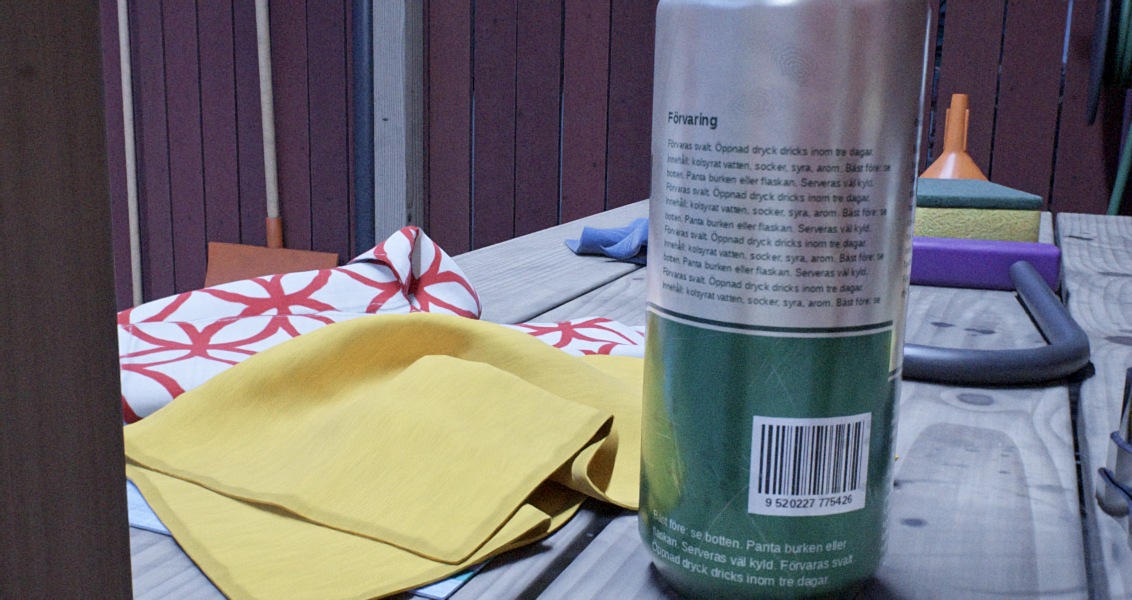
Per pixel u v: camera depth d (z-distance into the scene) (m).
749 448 0.230
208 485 0.306
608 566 0.270
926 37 0.227
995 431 0.380
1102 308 0.591
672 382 0.240
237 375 0.347
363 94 2.735
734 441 0.231
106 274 0.101
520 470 0.294
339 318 0.430
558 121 2.632
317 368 0.349
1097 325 0.549
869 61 0.216
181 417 0.338
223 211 3.075
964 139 0.950
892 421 0.241
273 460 0.323
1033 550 0.284
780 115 0.217
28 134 0.091
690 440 0.237
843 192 0.219
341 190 2.908
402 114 2.687
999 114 2.244
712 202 0.226
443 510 0.281
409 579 0.255
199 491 0.305
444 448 0.300
